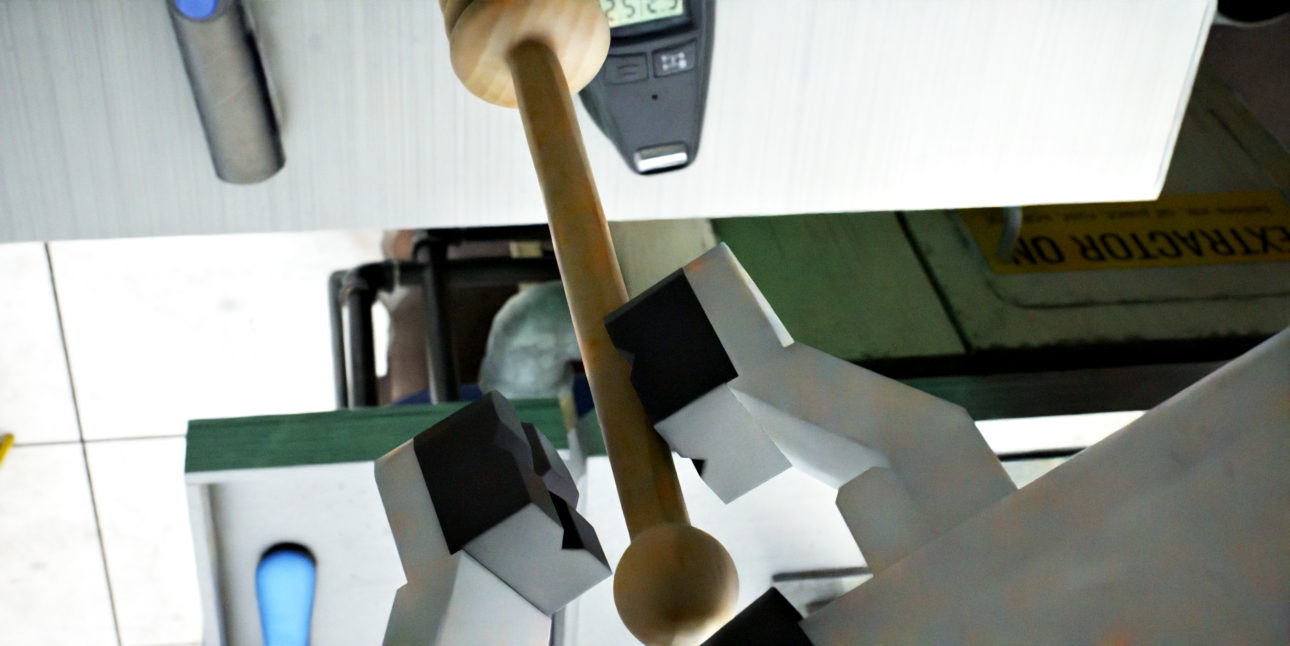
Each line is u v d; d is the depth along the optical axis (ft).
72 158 1.873
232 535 2.365
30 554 6.092
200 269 5.478
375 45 1.855
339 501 2.362
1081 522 0.402
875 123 2.038
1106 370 2.425
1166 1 2.006
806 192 2.083
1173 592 0.383
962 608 0.403
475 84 0.691
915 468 0.458
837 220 3.035
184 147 1.890
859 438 0.471
